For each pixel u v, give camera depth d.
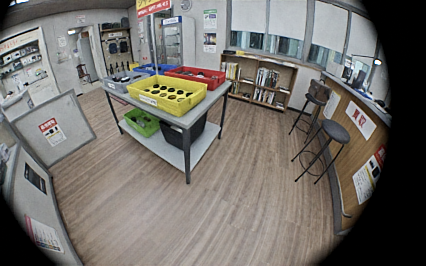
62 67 2.210
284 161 1.035
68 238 0.339
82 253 0.308
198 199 0.833
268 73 1.754
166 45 2.438
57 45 1.888
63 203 0.598
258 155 1.166
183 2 2.153
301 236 0.374
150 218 0.686
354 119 0.548
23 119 0.530
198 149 1.081
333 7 0.705
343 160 0.570
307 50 1.344
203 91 0.712
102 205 0.709
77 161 1.056
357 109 0.519
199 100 0.740
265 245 0.428
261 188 0.842
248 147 1.282
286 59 1.663
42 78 1.719
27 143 0.570
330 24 0.889
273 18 1.470
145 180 0.981
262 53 1.903
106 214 0.650
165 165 1.136
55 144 0.857
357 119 0.503
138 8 0.844
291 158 1.046
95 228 0.522
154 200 0.821
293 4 1.135
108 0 2.115
